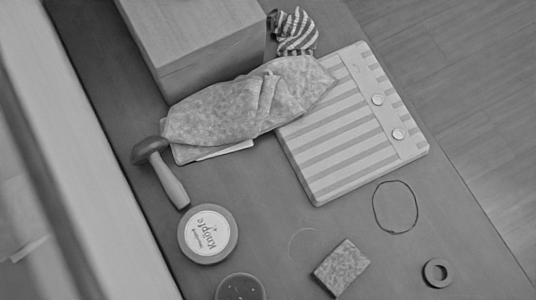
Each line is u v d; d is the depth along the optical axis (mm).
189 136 774
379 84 805
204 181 776
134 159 734
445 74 1782
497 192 1660
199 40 701
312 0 872
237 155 789
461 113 1739
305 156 768
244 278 694
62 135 422
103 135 774
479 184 1667
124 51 839
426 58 1799
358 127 783
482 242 755
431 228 760
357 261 720
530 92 1766
